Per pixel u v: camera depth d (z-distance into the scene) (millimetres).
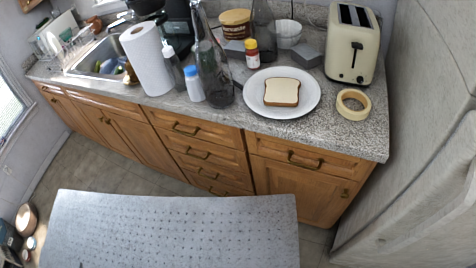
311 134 573
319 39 842
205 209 619
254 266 502
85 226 620
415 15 443
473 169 189
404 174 437
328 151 617
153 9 703
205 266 517
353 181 676
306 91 667
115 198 678
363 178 675
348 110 570
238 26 829
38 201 1637
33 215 1447
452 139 245
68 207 673
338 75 642
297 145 657
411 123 457
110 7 1294
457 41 229
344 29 533
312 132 576
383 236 511
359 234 668
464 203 197
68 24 1384
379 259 704
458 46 228
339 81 656
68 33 1309
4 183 1366
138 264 533
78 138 2077
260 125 620
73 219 640
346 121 579
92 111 1218
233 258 523
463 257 432
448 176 248
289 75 717
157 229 597
